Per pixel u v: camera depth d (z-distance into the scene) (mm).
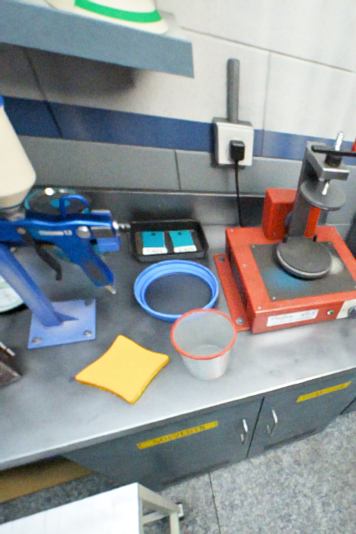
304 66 652
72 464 902
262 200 866
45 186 646
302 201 668
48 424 471
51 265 460
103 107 582
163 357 571
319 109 738
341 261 790
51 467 885
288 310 649
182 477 1055
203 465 1021
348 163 897
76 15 348
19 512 1034
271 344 675
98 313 607
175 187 762
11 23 335
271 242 762
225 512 1191
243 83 636
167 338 615
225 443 881
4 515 1019
